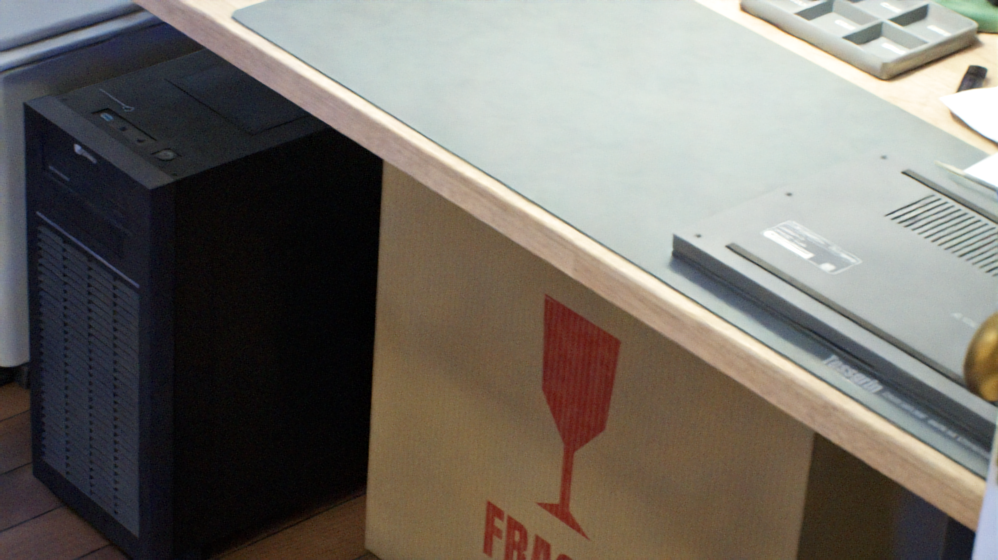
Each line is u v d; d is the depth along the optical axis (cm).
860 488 250.9
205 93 284.5
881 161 209.3
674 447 256.1
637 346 255.6
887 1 236.5
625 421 260.2
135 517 289.2
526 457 272.9
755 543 251.9
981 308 192.6
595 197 205.9
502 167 208.8
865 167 208.4
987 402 182.8
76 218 279.7
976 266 197.3
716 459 252.3
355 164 284.6
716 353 192.8
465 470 281.1
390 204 276.6
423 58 222.8
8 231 308.0
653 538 262.4
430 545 289.8
